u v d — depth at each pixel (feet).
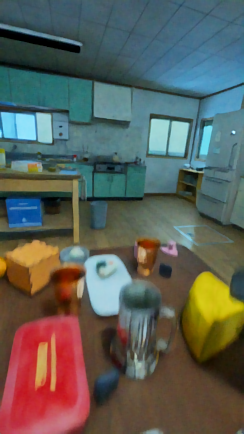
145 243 2.258
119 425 0.974
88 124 14.014
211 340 1.275
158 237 8.931
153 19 6.844
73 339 1.214
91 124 14.072
